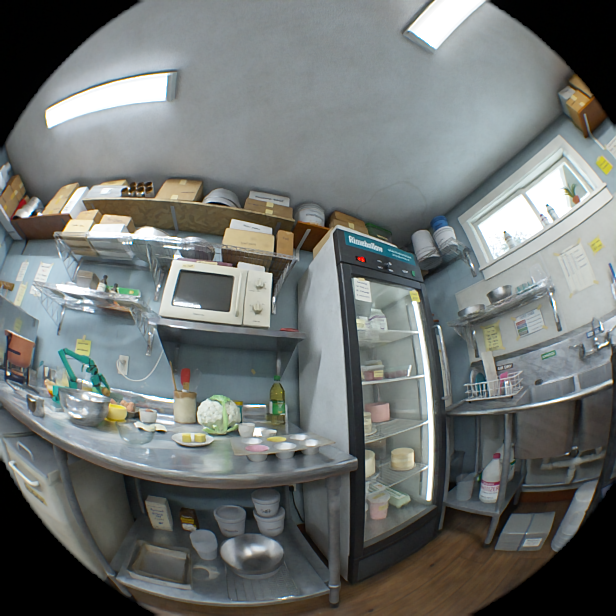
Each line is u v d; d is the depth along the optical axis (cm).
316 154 110.8
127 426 48.0
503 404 66.8
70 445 17.1
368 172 123.4
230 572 27.6
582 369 40.9
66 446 16.0
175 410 76.5
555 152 45.1
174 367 97.5
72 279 79.1
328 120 88.3
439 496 62.7
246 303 88.7
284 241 120.6
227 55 43.8
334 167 120.5
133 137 69.6
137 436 42.5
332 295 92.9
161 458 33.7
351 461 45.8
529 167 70.4
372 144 102.4
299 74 61.0
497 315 107.1
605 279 30.7
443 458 72.1
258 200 128.4
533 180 75.9
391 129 90.7
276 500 70.4
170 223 119.9
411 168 116.4
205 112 73.2
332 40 41.8
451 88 54.9
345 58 51.7
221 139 92.7
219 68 50.0
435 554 38.7
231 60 47.3
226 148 99.5
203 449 48.1
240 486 33.8
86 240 71.4
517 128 58.5
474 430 104.6
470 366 122.7
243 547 42.3
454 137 85.9
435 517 56.7
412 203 147.9
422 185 129.3
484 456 88.3
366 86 66.5
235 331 80.9
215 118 78.6
